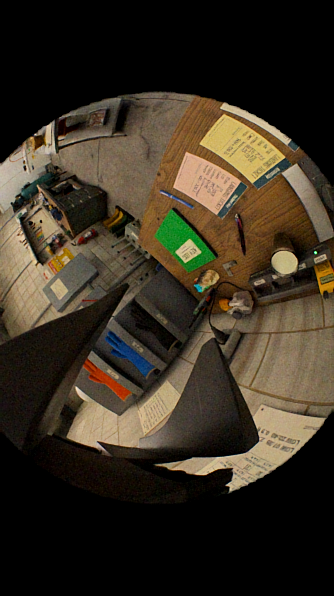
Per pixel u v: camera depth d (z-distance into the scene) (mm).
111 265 1956
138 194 1298
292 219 136
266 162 75
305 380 92
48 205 1399
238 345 386
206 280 468
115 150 740
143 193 1245
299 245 161
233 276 431
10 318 1141
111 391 559
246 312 393
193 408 54
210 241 393
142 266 2116
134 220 1736
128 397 525
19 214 1260
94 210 1699
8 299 1172
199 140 119
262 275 291
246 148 75
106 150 754
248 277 380
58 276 1497
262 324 357
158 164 791
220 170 175
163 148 589
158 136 461
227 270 429
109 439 349
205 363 70
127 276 1926
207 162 173
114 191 1454
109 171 1116
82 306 1542
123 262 2029
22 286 1348
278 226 183
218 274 483
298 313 225
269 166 78
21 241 1256
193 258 492
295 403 76
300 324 200
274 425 76
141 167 901
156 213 445
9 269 1237
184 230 411
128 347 585
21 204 1203
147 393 588
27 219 1462
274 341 263
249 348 340
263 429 90
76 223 1606
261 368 243
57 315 1529
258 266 319
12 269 1273
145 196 1272
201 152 153
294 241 168
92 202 1499
